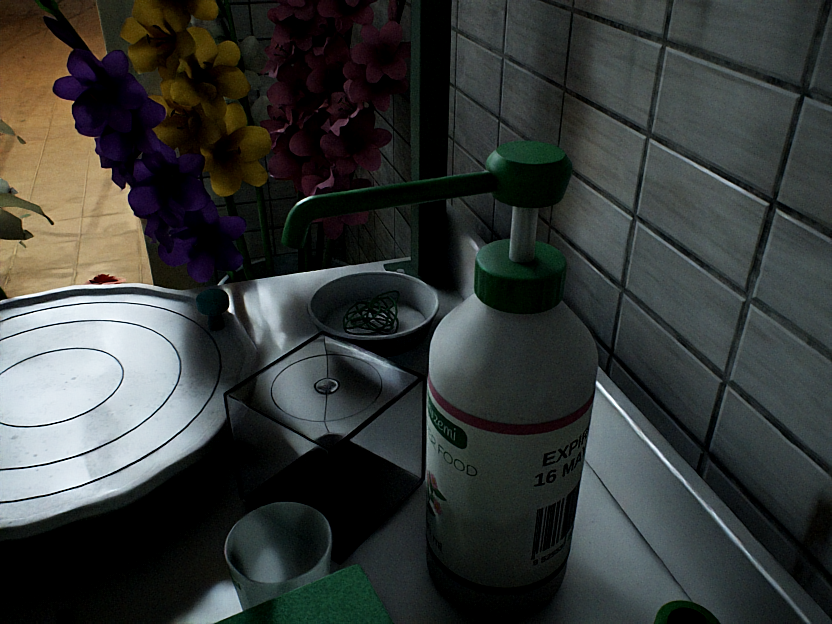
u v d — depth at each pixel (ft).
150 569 1.281
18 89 13.985
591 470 1.506
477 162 2.181
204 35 2.012
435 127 1.949
